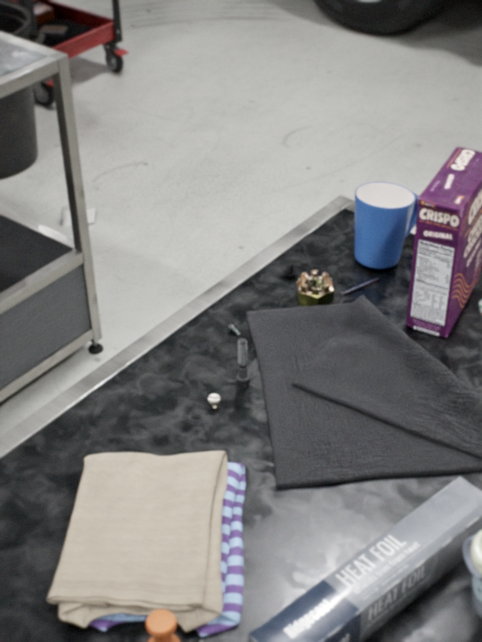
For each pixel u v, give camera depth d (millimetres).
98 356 2791
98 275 3095
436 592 1135
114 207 3404
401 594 1099
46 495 1261
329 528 1211
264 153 3679
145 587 1112
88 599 1101
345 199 1801
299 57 4338
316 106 3969
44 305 2577
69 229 3302
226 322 1529
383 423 1344
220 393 1403
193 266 3123
